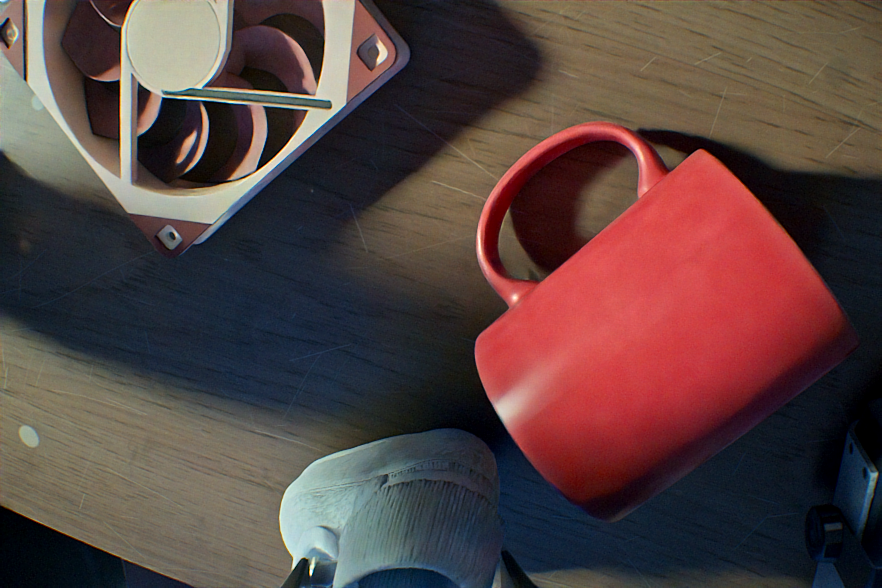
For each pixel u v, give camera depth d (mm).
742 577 297
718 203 181
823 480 275
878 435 233
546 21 232
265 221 272
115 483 333
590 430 193
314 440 304
